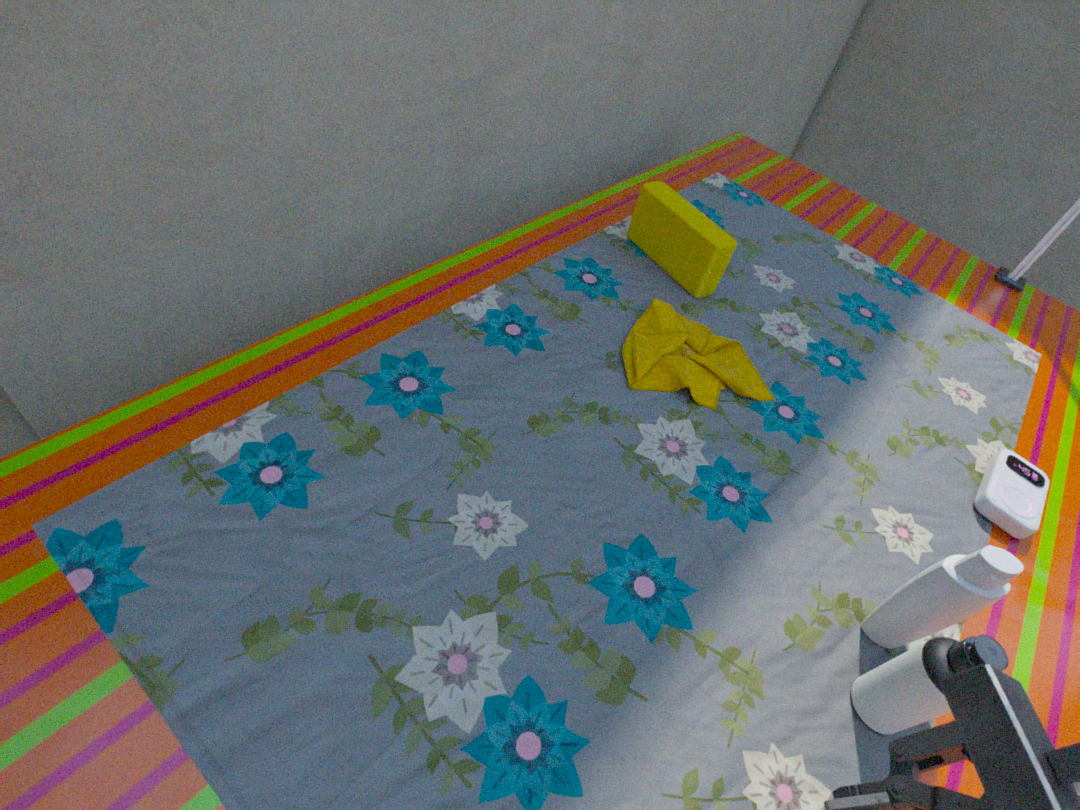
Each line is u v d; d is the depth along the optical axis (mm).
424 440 667
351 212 896
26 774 405
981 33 1918
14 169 549
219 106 657
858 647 604
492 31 889
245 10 618
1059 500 820
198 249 742
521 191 1198
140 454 584
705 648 570
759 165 1393
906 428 854
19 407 687
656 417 765
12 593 479
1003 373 1008
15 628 463
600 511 652
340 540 568
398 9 751
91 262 653
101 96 567
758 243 1132
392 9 744
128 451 584
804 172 1424
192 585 512
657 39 1233
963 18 1928
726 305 968
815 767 517
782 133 2243
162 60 588
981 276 1247
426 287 845
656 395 792
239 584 521
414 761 460
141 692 452
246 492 580
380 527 586
